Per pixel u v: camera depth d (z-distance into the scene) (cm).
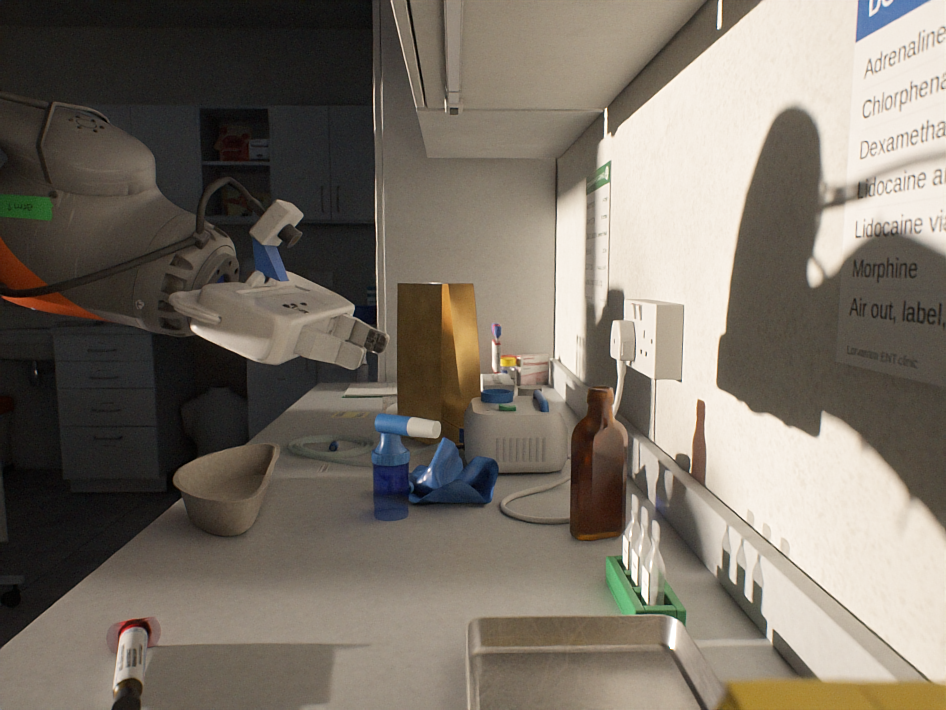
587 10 73.2
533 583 63.4
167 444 376.5
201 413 384.0
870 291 43.1
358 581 63.8
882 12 41.8
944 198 36.6
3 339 369.5
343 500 86.3
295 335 50.6
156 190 57.6
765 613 54.0
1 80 396.3
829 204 48.3
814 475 50.5
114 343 357.8
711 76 70.3
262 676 48.9
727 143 66.3
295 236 56.6
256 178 404.3
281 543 72.7
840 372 47.0
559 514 81.3
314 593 61.5
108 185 52.6
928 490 38.3
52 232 52.0
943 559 37.2
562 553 70.1
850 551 45.9
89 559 288.9
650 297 92.5
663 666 50.0
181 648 52.5
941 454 37.3
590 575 65.0
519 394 126.6
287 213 55.3
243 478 94.2
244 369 418.6
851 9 45.5
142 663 47.9
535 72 96.1
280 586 62.8
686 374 78.2
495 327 139.8
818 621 46.1
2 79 396.2
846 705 15.1
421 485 86.5
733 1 64.7
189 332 57.6
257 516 80.7
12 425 418.0
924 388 38.6
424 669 49.7
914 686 15.8
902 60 40.0
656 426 89.9
